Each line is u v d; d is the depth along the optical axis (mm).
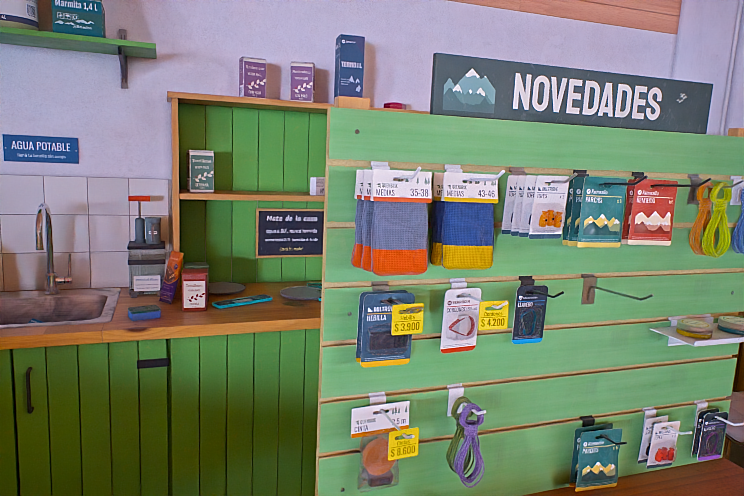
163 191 2323
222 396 1969
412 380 1004
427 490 1055
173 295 2112
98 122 2211
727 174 1181
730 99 2817
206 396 1949
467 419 1012
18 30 1850
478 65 953
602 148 1062
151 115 2271
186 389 1922
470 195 908
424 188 847
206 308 2043
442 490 1066
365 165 921
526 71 986
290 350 2026
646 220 1066
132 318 1888
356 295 940
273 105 2193
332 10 2446
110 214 2270
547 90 1007
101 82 2192
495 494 1112
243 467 2039
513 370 1077
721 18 2859
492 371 1060
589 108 1044
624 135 1074
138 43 1973
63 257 2238
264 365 2002
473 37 2693
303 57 2437
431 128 936
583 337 1122
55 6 1878
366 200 857
